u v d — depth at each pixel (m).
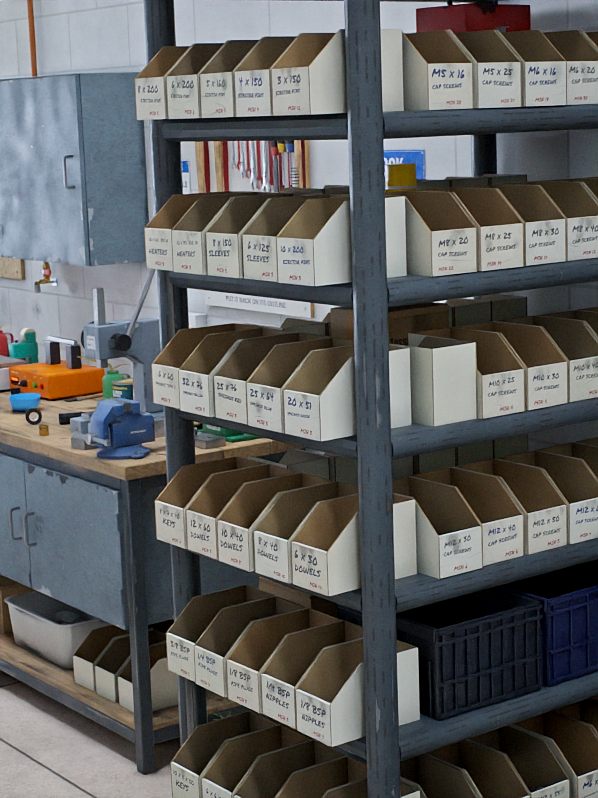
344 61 3.008
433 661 3.285
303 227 3.138
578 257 3.358
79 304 5.974
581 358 3.500
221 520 3.403
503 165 4.126
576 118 3.285
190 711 3.738
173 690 4.823
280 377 3.298
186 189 5.300
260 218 3.225
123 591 4.621
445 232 3.131
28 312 6.304
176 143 3.532
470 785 3.421
